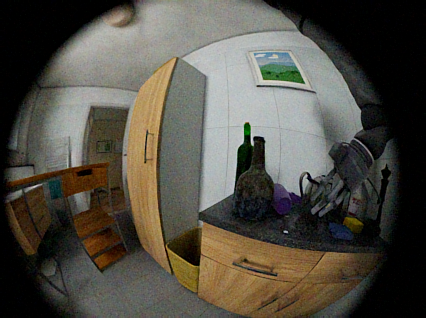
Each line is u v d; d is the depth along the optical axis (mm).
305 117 294
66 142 510
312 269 110
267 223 246
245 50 287
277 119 405
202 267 365
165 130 472
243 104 493
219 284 327
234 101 519
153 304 358
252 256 236
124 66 490
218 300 358
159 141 464
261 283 215
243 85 448
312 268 113
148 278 618
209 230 311
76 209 856
